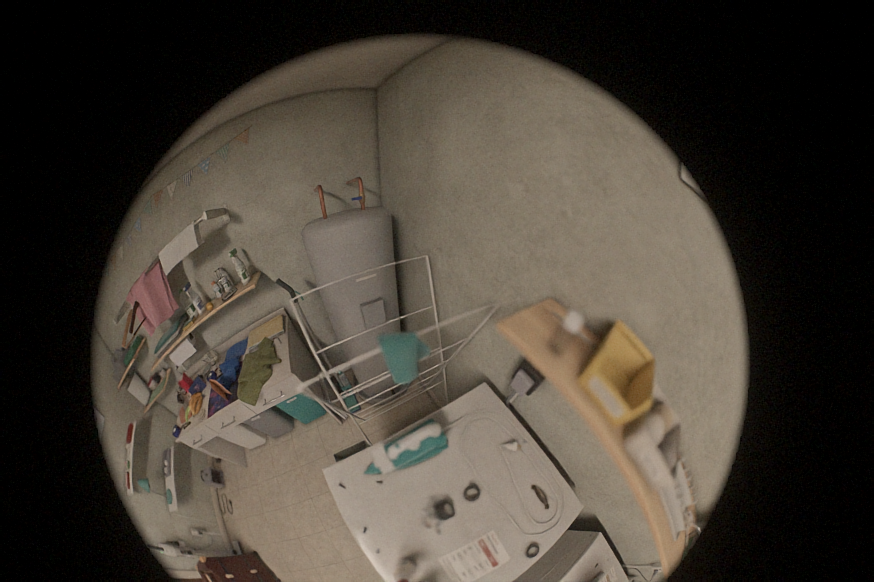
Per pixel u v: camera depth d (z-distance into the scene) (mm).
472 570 313
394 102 295
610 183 119
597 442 406
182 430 519
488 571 303
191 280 507
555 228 313
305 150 454
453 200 535
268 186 506
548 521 378
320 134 408
